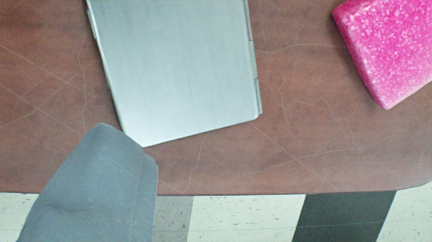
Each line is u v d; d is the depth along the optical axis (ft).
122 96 0.639
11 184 0.701
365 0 0.660
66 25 0.612
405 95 0.744
